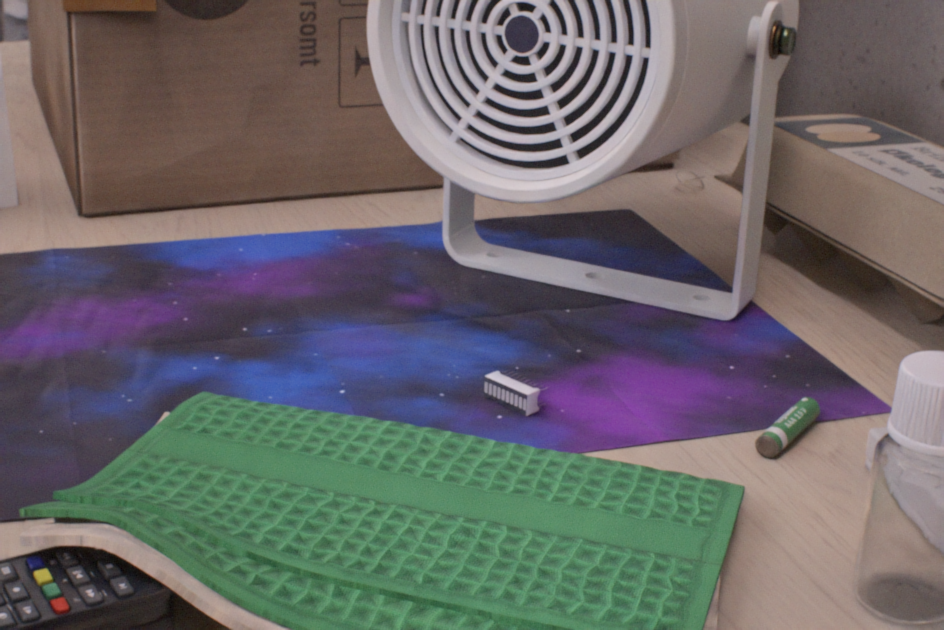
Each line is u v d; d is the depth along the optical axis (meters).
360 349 0.659
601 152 0.604
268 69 0.837
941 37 0.854
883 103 0.922
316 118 0.859
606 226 0.842
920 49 0.877
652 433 0.586
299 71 0.844
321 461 0.529
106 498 0.478
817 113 1.003
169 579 0.435
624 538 0.484
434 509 0.499
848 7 0.950
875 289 0.760
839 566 0.494
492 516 0.496
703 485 0.522
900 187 0.699
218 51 0.822
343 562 0.464
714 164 0.985
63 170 0.913
